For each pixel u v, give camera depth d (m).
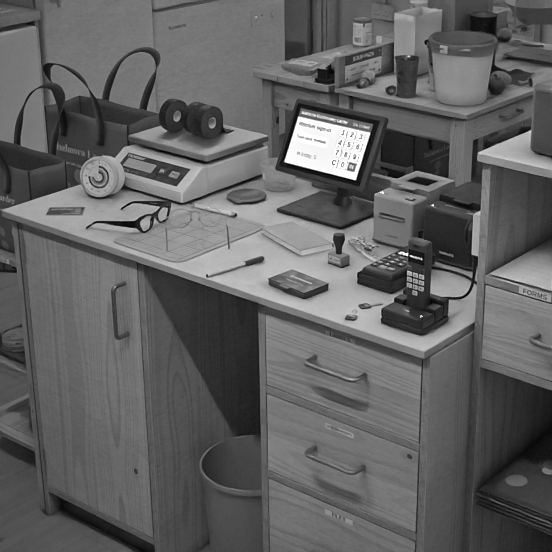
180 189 3.177
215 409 3.244
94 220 3.086
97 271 3.014
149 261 2.866
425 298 2.546
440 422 2.570
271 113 4.771
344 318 2.591
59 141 3.645
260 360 2.768
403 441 2.586
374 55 4.617
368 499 2.698
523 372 2.544
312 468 2.773
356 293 2.707
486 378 2.639
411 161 5.250
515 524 2.930
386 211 2.925
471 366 2.614
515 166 2.387
